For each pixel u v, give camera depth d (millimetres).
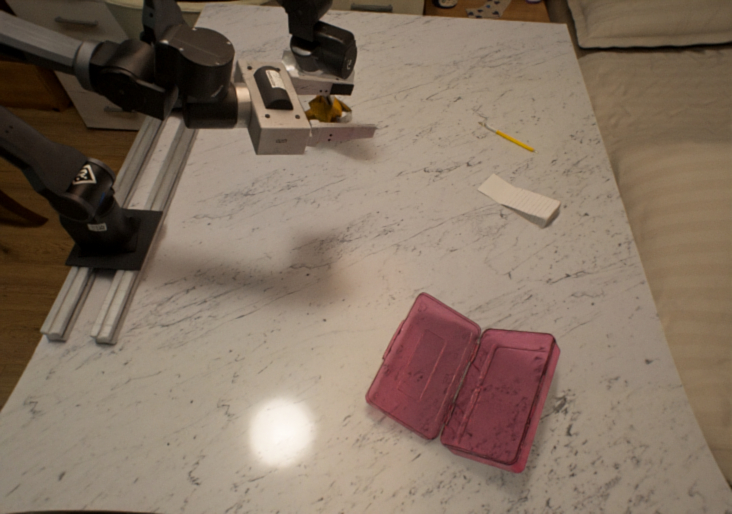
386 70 1178
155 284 821
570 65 1204
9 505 636
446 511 633
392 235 890
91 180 714
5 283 1797
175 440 678
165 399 710
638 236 1185
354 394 719
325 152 1012
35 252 1878
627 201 1244
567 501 643
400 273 842
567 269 854
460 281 835
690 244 1105
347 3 1688
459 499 642
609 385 735
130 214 861
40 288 1787
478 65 1197
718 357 1015
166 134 1034
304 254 862
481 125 1064
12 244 1898
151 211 866
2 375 1600
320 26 781
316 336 771
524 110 1101
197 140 1025
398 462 666
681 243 1112
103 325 749
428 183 967
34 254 1873
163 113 538
